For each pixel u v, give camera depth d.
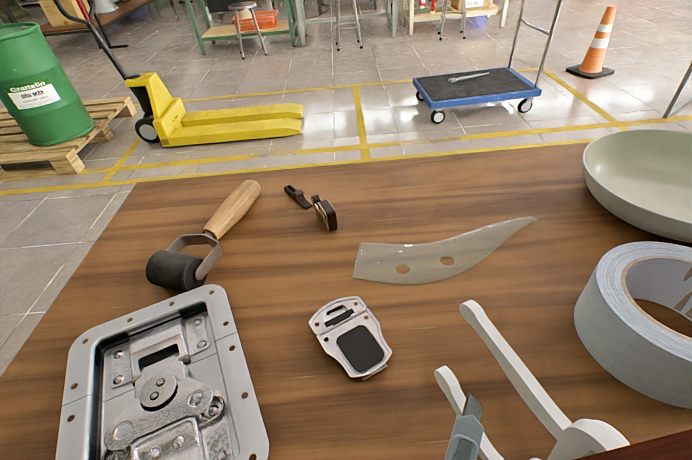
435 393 0.264
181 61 4.007
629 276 0.290
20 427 0.267
